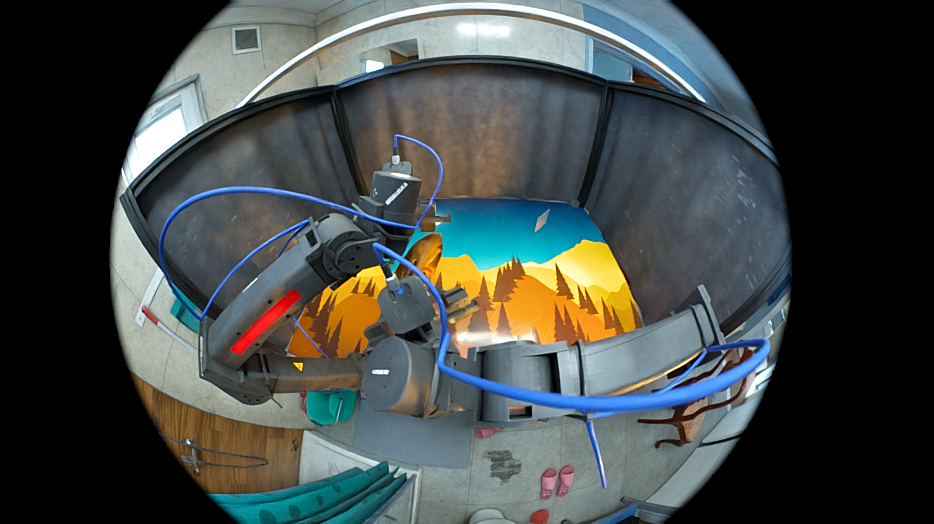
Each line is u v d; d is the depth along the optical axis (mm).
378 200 209
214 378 70
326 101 594
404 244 247
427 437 898
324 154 694
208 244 235
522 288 640
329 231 177
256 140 327
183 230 144
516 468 688
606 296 572
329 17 405
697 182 206
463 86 619
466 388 133
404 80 600
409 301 177
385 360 130
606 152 662
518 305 598
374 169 956
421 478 680
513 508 447
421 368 119
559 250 745
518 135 770
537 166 875
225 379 83
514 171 920
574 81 499
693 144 176
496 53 767
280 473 335
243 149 291
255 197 388
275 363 184
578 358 116
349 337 553
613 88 412
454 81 604
